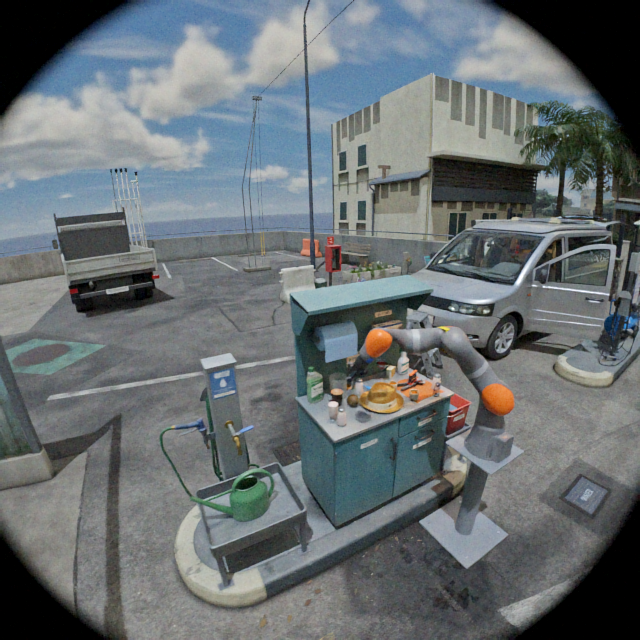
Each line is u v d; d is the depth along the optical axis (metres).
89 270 7.125
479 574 1.788
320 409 2.006
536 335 5.372
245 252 18.378
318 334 1.960
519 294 4.333
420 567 1.884
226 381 1.815
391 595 1.732
